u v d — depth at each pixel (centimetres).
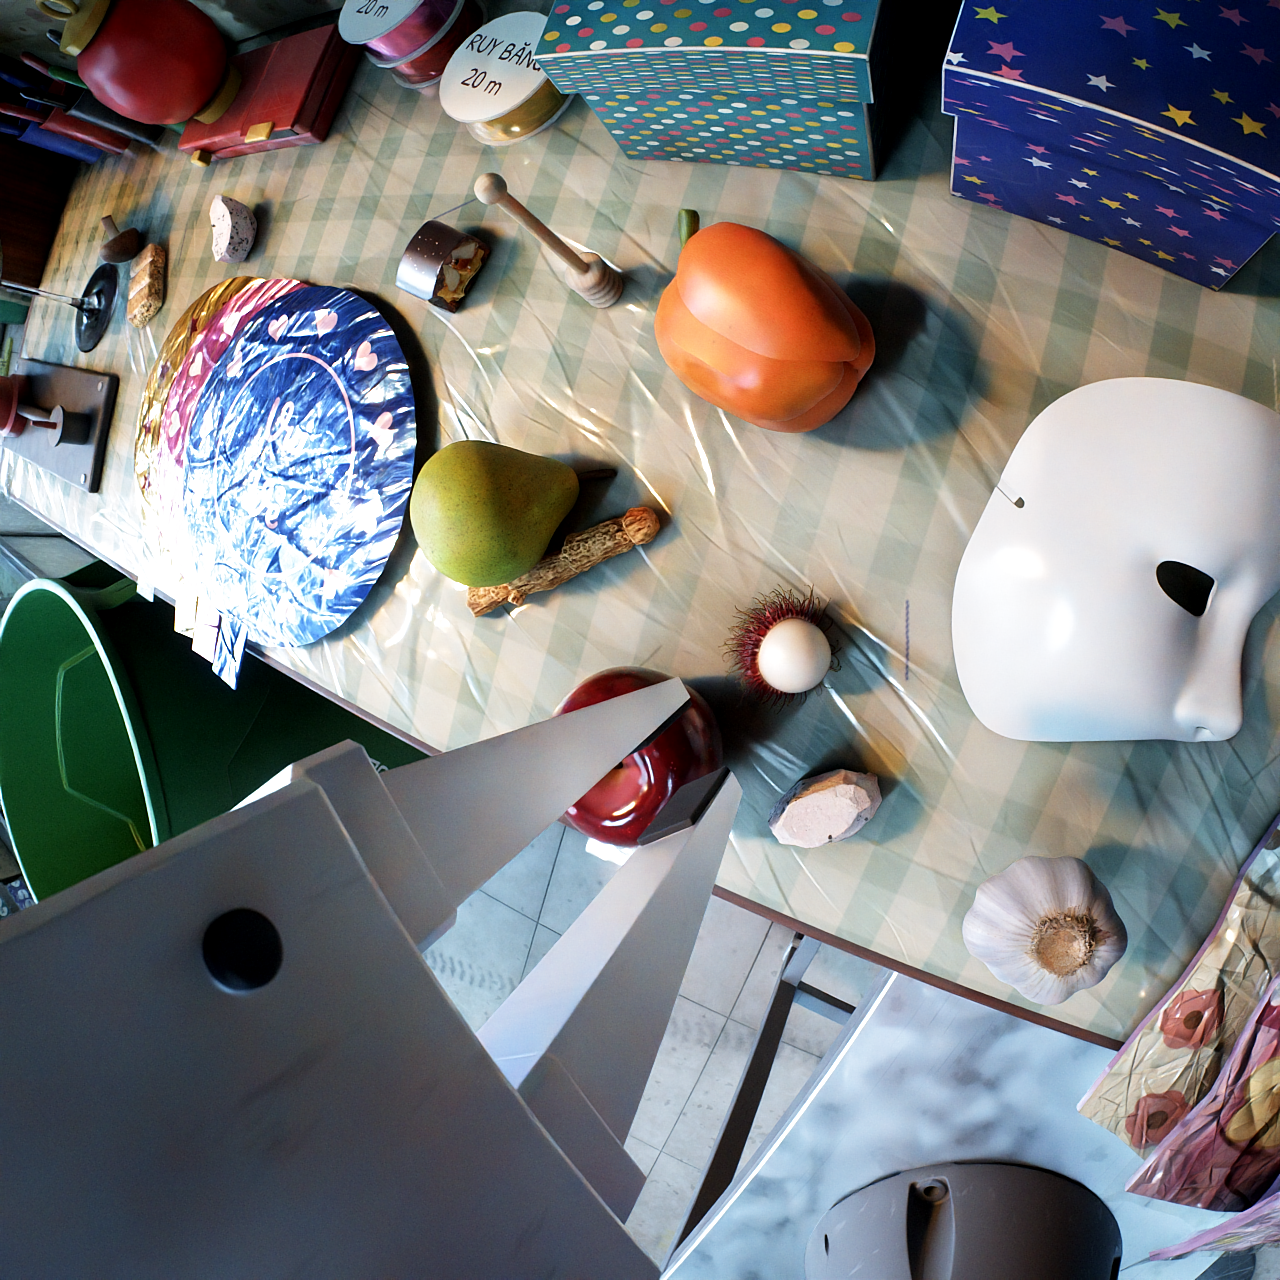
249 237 40.0
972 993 27.9
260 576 40.2
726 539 30.6
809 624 27.3
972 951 21.8
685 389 30.6
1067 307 24.1
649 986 10.3
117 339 48.8
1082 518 21.5
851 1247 34.4
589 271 29.0
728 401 24.3
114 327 49.0
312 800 5.4
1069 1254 28.0
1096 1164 32.2
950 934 28.1
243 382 39.9
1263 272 20.3
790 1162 40.0
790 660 26.5
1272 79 12.5
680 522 31.3
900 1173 37.1
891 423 27.4
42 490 56.0
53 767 95.9
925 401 26.8
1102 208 20.6
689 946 11.8
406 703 38.0
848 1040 38.5
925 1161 36.5
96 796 101.7
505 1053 8.3
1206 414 18.8
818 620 29.4
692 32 19.6
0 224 48.9
